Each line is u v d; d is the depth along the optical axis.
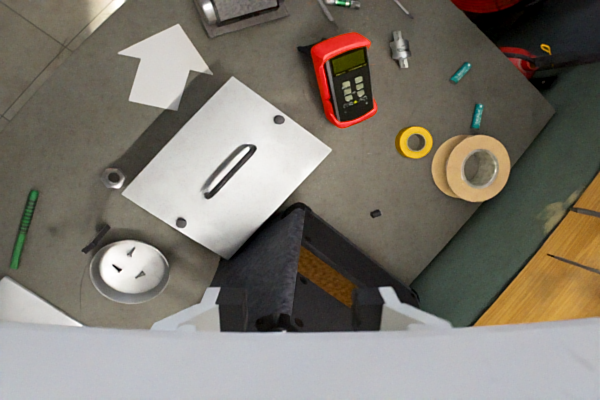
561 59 0.776
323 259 0.515
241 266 0.531
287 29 0.608
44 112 0.543
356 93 0.585
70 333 0.102
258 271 0.478
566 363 0.091
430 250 0.733
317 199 0.664
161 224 0.611
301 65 0.622
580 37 0.938
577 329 0.106
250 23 0.588
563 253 0.519
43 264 0.576
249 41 0.597
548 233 0.579
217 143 0.537
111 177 0.582
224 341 0.103
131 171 0.587
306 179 0.654
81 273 0.592
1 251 0.557
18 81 1.241
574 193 0.592
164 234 0.614
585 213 0.495
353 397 0.082
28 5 1.207
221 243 0.560
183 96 0.588
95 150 0.570
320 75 0.555
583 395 0.079
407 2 0.646
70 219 0.576
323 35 0.622
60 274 0.584
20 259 0.566
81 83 0.550
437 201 0.720
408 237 0.717
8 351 0.091
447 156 0.707
